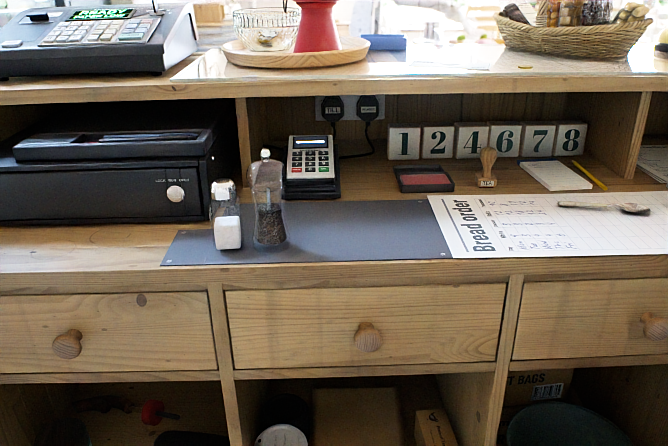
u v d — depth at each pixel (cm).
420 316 73.4
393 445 99.5
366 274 69.2
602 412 124.3
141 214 79.0
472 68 84.9
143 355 75.0
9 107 91.3
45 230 79.0
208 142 79.9
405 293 71.7
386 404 109.2
